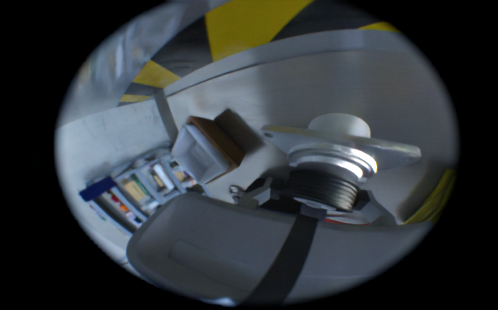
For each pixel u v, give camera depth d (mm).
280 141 88
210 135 158
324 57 88
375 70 73
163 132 2345
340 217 164
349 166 66
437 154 68
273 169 181
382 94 80
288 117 133
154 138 2210
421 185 86
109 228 1323
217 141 160
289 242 51
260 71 121
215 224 66
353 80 87
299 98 118
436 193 69
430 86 51
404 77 63
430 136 68
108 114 1469
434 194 71
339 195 77
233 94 151
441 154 65
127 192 1788
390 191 110
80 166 1121
